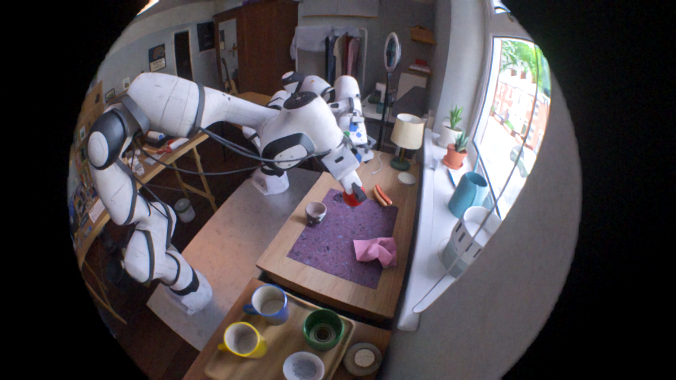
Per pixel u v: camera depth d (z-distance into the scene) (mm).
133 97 233
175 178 2220
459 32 679
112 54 1082
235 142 2877
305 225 799
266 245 869
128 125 253
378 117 1727
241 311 496
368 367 359
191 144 1339
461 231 392
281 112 410
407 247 723
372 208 870
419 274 447
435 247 505
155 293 619
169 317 558
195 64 2916
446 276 436
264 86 2650
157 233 439
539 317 61
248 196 1099
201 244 845
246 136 944
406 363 303
